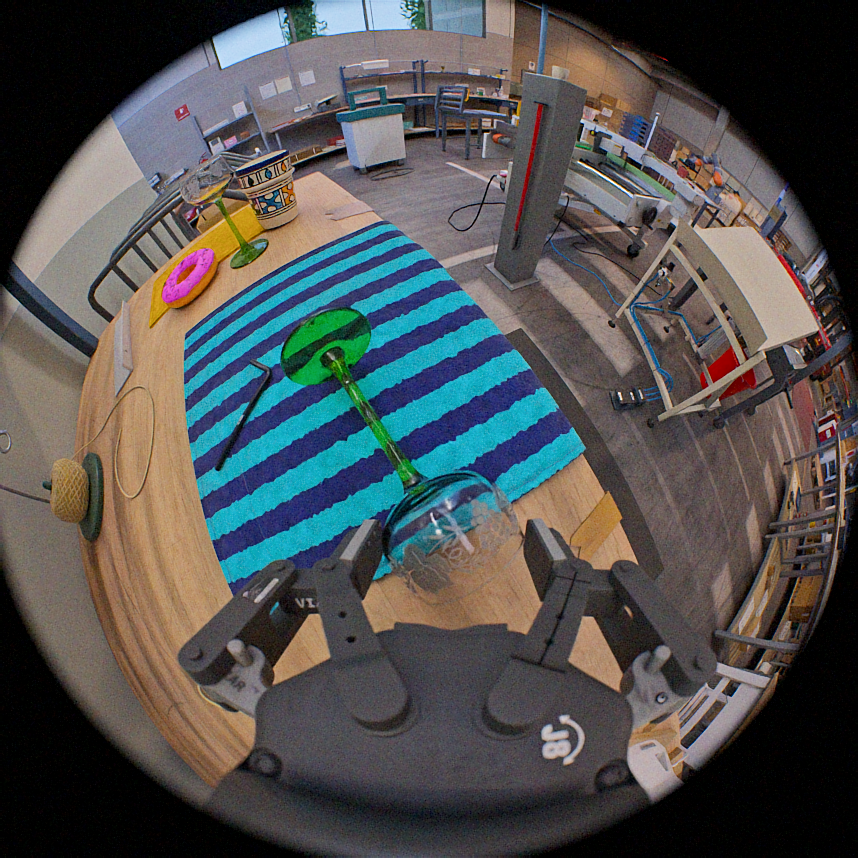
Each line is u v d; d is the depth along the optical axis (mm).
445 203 1700
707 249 411
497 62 1251
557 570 81
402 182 1893
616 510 159
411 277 225
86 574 137
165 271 307
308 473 176
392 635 56
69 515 115
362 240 251
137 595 142
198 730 83
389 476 173
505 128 795
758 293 315
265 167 186
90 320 285
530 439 175
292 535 163
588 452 1055
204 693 112
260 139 1788
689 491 948
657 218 868
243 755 80
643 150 638
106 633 108
